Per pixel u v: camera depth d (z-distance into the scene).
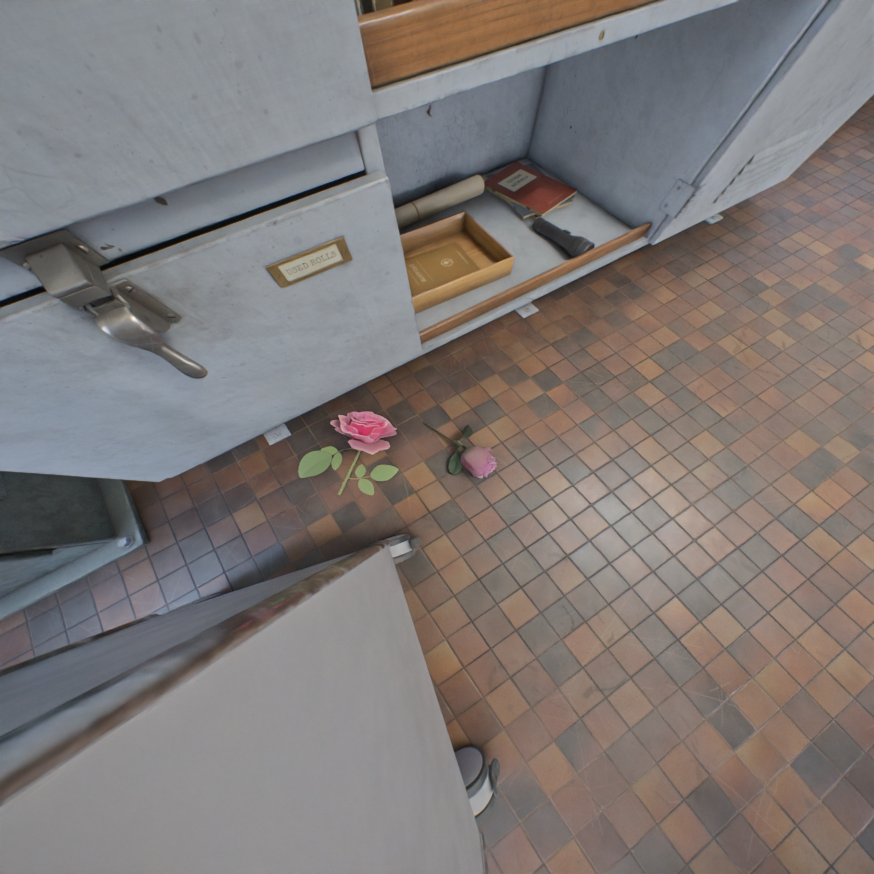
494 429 0.636
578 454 0.614
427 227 0.649
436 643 0.500
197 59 0.160
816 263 0.792
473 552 0.550
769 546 0.547
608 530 0.560
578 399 0.659
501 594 0.525
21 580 0.507
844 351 0.693
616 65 0.548
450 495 0.588
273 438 0.630
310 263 0.293
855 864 0.404
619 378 0.676
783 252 0.808
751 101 0.454
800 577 0.528
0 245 0.180
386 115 0.243
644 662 0.487
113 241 0.217
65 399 0.284
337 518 0.575
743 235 0.833
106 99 0.156
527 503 0.580
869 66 0.511
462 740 0.455
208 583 0.537
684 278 0.779
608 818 0.423
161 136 0.176
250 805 0.118
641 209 0.661
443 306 0.627
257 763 0.127
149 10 0.141
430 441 0.628
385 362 0.528
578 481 0.594
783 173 0.728
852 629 0.499
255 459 0.619
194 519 0.578
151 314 0.247
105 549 0.549
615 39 0.284
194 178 0.199
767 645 0.493
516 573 0.537
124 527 0.563
